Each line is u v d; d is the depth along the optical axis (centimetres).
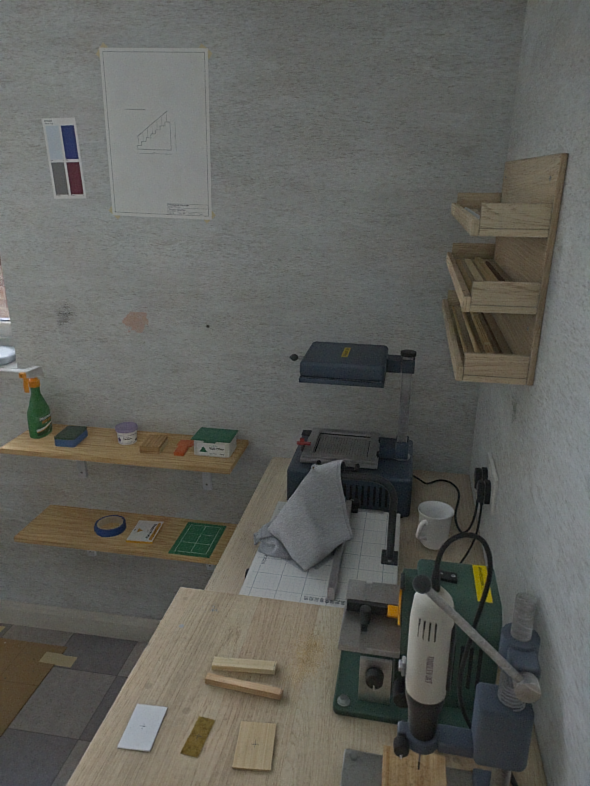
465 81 151.0
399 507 155.4
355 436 173.3
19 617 234.6
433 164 158.2
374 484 154.6
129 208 176.6
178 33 159.4
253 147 165.0
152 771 80.3
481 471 140.5
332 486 125.9
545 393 94.3
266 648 100.6
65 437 186.5
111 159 172.9
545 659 84.5
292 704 90.2
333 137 160.5
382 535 138.3
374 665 87.1
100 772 80.3
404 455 161.4
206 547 191.4
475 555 142.9
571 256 85.2
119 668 215.5
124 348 191.5
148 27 160.3
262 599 112.0
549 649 82.8
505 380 103.4
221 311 181.6
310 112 159.6
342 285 172.5
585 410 73.5
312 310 176.5
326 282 173.1
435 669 64.4
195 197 172.1
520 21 145.2
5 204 183.2
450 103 153.1
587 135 82.2
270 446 193.3
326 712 89.0
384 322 173.8
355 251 168.8
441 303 169.1
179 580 217.1
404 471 156.8
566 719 73.7
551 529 85.4
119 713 88.7
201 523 204.5
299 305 176.7
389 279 169.6
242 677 94.9
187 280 180.5
